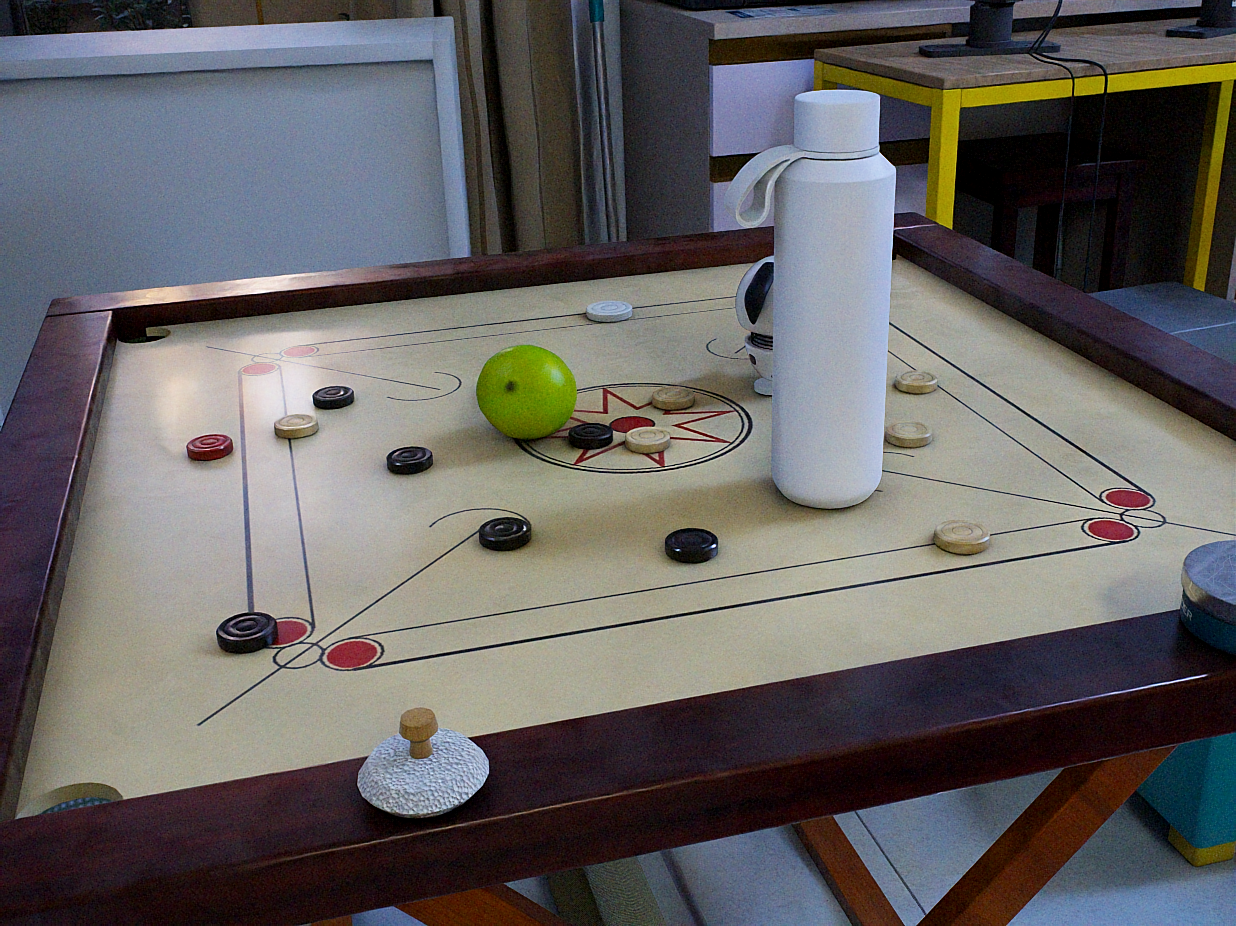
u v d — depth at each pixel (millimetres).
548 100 2624
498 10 2454
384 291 1271
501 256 1333
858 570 766
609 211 2615
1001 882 792
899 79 1962
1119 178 2575
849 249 765
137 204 2029
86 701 670
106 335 1146
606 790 560
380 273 1292
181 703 666
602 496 867
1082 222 3054
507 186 2696
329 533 832
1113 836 1492
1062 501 838
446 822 545
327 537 827
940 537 784
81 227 2035
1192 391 950
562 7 2540
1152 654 640
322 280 1276
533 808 552
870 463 826
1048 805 790
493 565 787
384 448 952
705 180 2303
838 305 778
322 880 537
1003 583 747
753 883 1443
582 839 563
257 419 1011
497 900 728
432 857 546
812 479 824
